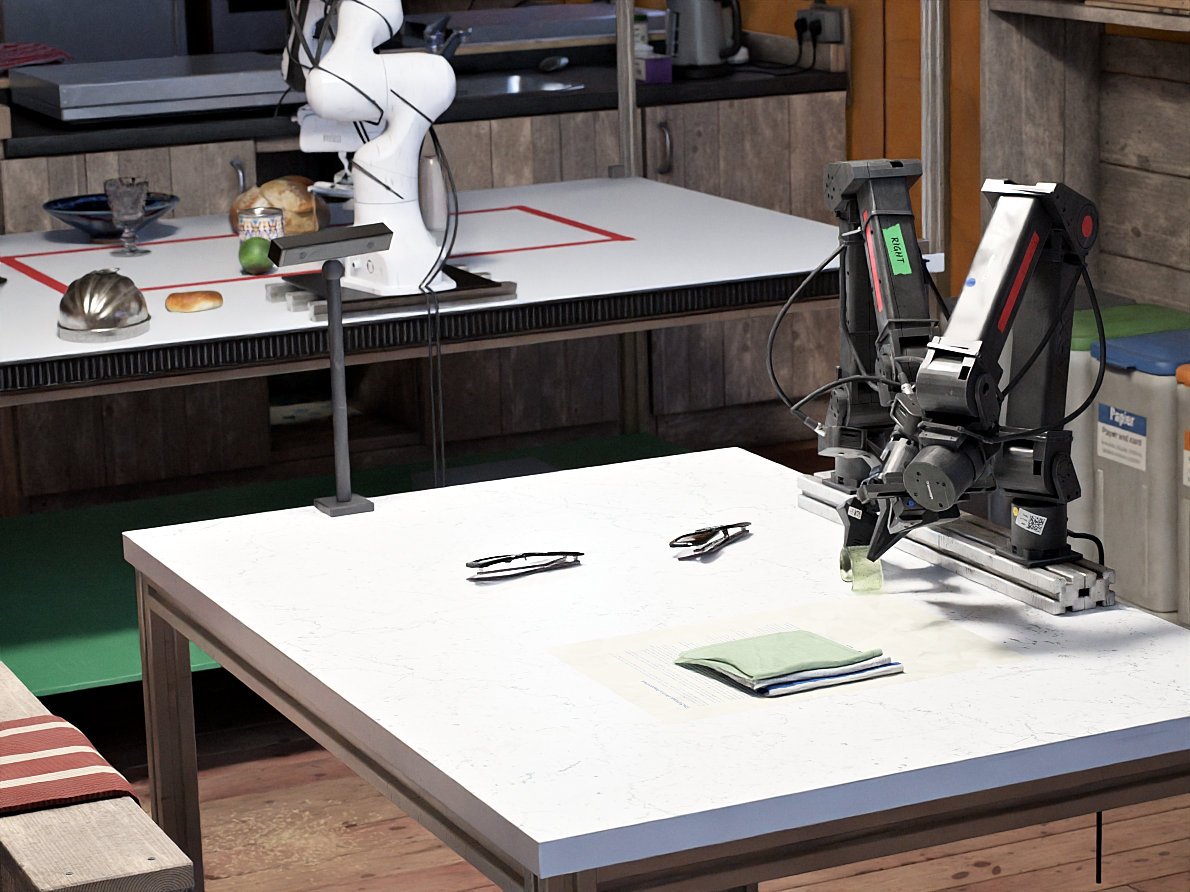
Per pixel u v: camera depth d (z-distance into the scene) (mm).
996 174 6328
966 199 7071
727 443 7505
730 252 5565
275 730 5442
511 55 7694
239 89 6810
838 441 3359
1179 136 6155
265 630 3266
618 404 6712
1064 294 3238
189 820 3753
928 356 3120
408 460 7146
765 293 5306
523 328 5111
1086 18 5920
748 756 2808
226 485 6963
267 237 5683
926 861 4706
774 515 3691
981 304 3129
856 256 3546
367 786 5129
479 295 5115
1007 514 6180
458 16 8095
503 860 2740
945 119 7107
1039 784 2837
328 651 3181
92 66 7027
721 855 2698
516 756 2828
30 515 6115
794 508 3722
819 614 3261
